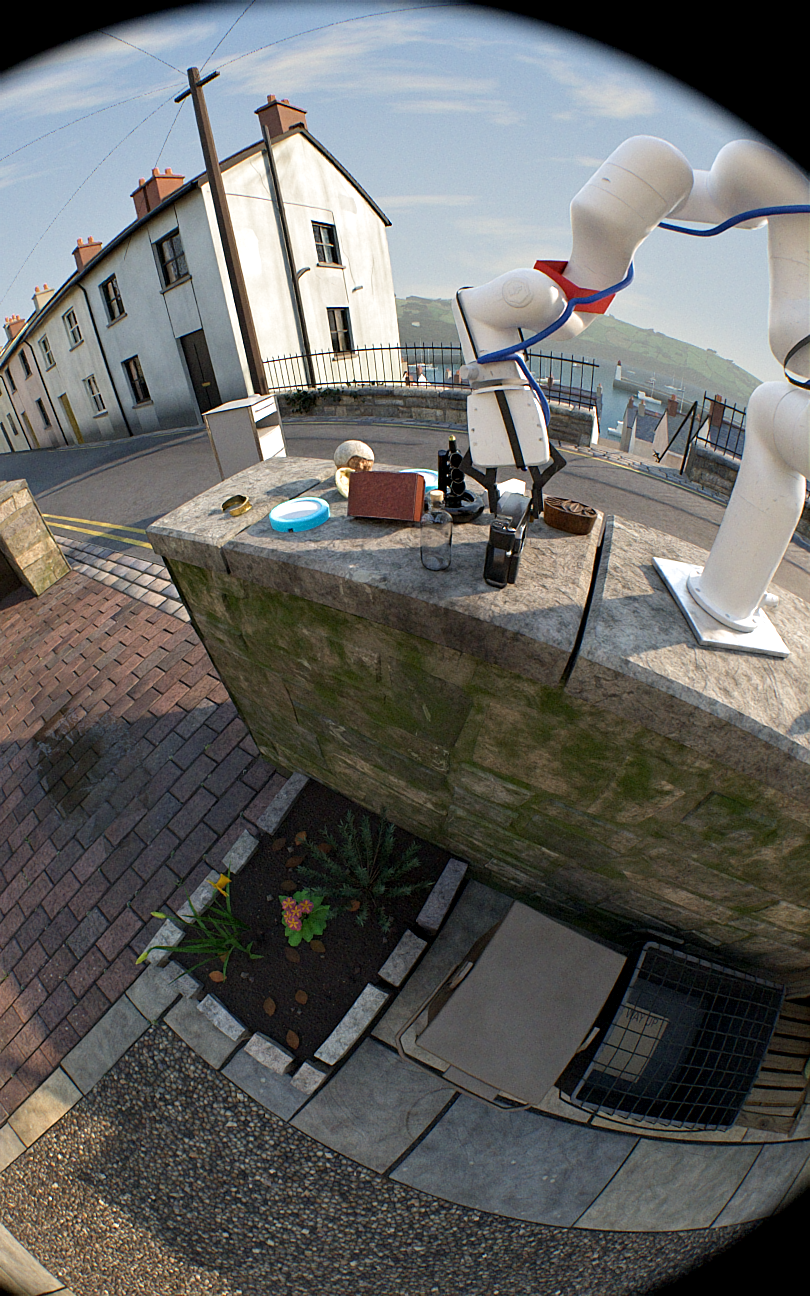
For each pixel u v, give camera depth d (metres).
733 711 0.277
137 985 0.914
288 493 0.726
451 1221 0.302
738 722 0.273
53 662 2.071
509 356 0.320
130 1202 0.326
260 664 0.910
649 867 0.544
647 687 0.333
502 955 0.598
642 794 0.454
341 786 1.164
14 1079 0.588
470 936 0.940
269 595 0.682
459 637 0.463
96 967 0.947
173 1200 0.369
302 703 0.922
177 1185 0.419
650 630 0.364
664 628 0.363
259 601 0.719
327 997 0.811
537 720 0.503
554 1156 0.398
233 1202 0.393
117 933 1.034
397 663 0.602
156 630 2.087
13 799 1.435
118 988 0.902
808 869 0.265
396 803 1.007
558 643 0.381
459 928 0.962
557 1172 0.350
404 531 0.556
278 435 2.740
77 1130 0.507
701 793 0.376
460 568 0.479
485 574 0.445
